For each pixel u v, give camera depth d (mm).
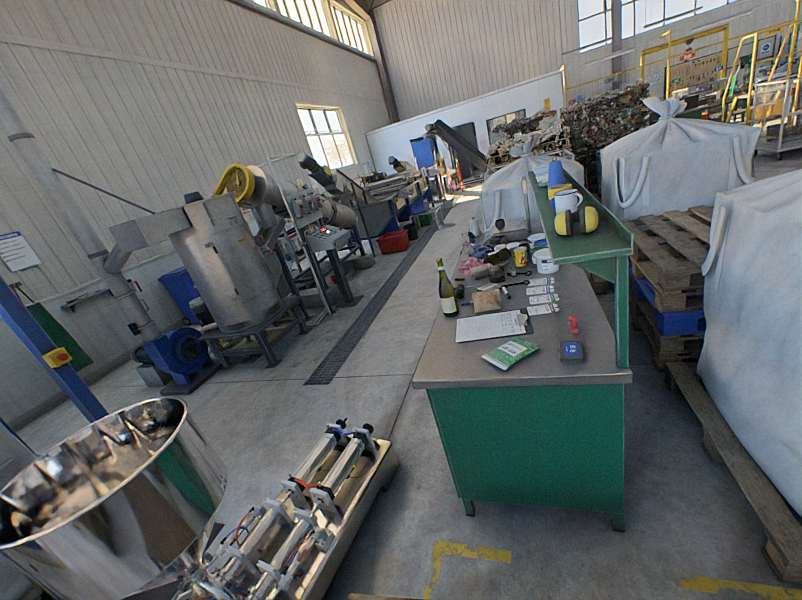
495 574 1417
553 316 1488
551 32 14101
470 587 1399
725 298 1457
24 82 4295
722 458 1560
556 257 982
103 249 3096
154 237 2821
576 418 1231
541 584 1345
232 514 2044
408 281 4905
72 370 1818
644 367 2229
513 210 3145
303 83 10188
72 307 4458
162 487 932
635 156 2718
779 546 1151
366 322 4021
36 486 1045
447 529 1633
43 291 4246
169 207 5892
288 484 1733
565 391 1191
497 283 1954
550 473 1389
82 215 2981
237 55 7795
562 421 1254
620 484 1317
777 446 1275
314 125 10764
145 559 903
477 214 7664
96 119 5003
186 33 6584
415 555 1566
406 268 5499
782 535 1173
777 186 1250
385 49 15958
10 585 1685
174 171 6054
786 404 1162
